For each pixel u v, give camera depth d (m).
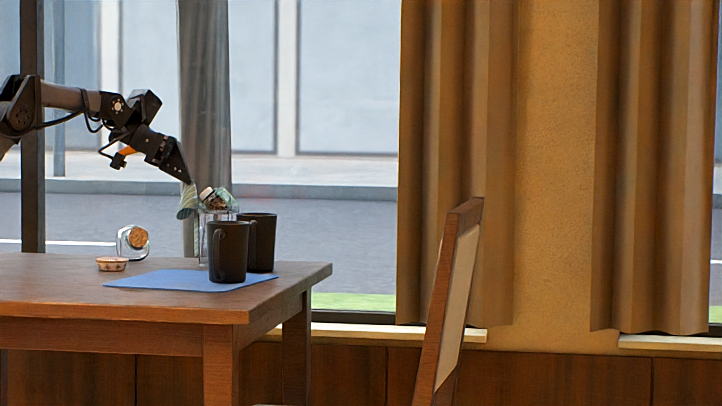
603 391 4.656
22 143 5.009
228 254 4.073
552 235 4.648
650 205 4.541
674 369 4.613
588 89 4.589
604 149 4.530
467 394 4.729
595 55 4.577
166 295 3.921
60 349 3.870
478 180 4.582
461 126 4.632
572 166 4.619
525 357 4.687
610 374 4.647
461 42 4.602
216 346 3.788
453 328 4.054
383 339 4.769
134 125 4.457
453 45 4.581
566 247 4.645
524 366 4.690
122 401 4.926
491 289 4.611
